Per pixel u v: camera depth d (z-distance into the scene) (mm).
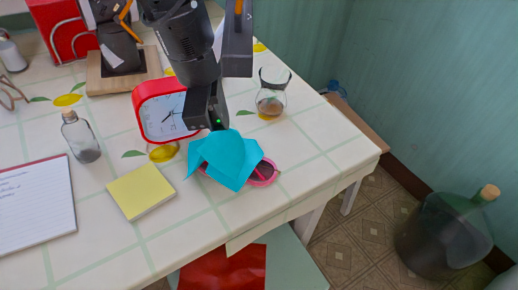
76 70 659
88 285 380
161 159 519
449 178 1242
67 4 605
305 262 736
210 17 866
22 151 506
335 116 628
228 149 454
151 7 282
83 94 610
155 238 426
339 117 627
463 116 1107
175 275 692
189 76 337
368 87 1429
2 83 612
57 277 383
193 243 426
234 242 465
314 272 722
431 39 1105
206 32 314
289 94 664
